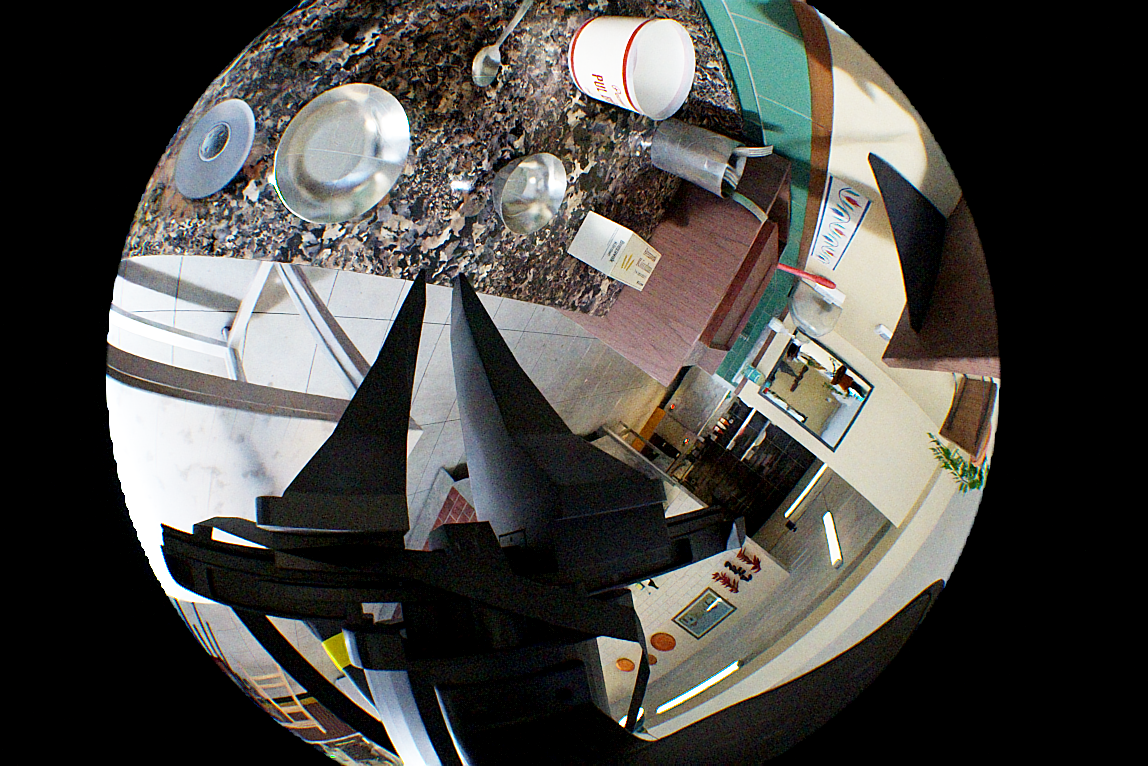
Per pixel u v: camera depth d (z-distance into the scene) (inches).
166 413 7.63
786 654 68.71
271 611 2.18
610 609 2.31
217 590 1.99
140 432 6.46
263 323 40.39
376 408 3.14
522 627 2.27
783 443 235.20
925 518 51.55
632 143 18.54
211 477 10.32
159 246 5.26
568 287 22.59
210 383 10.20
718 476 260.03
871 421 66.81
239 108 4.24
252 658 66.14
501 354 4.07
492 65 10.11
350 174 9.36
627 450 172.91
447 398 81.43
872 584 58.29
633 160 19.58
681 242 26.70
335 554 2.34
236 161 5.13
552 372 111.32
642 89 14.39
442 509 93.78
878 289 31.18
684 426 246.81
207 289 30.92
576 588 3.46
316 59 6.02
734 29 11.33
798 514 181.09
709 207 25.39
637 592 169.94
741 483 250.83
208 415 9.41
